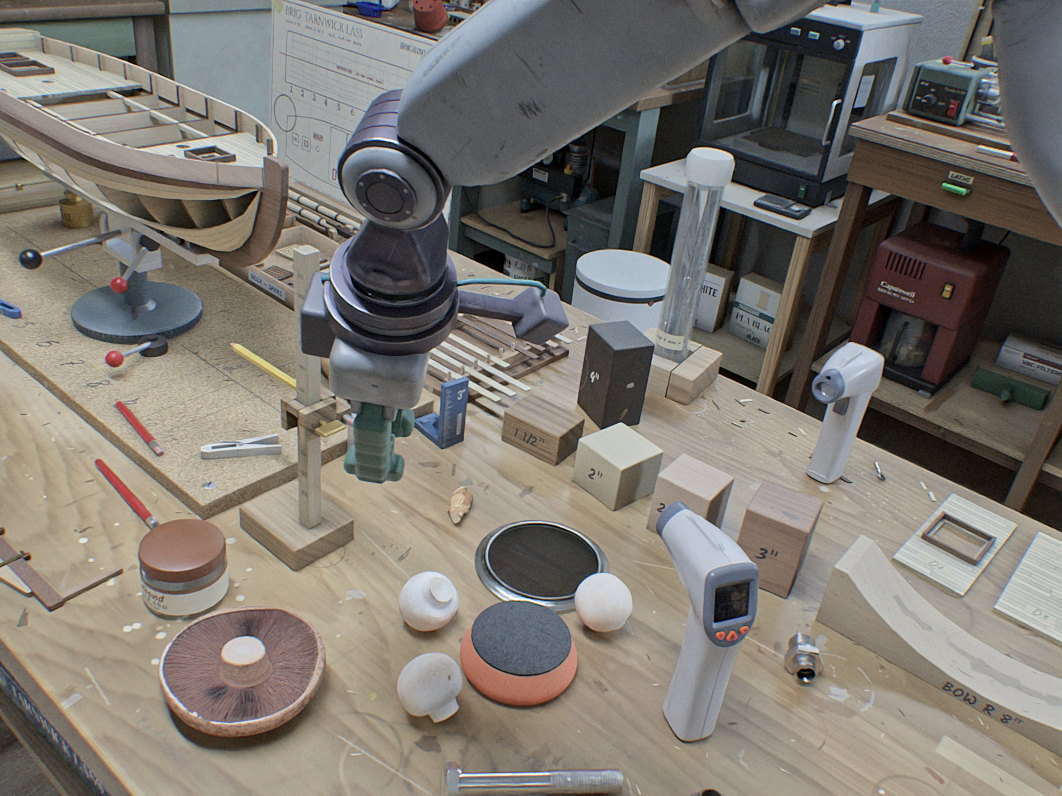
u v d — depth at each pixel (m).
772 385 2.471
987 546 0.897
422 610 0.715
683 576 0.630
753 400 1.114
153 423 0.908
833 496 0.960
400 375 0.467
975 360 2.495
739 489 0.952
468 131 0.373
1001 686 0.732
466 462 0.940
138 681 0.666
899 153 2.035
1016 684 0.735
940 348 2.237
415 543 0.826
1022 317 2.576
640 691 0.709
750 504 0.802
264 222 0.848
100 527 0.799
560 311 0.512
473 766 0.636
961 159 1.945
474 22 0.353
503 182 3.186
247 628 0.692
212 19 2.677
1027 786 0.673
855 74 2.205
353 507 0.860
